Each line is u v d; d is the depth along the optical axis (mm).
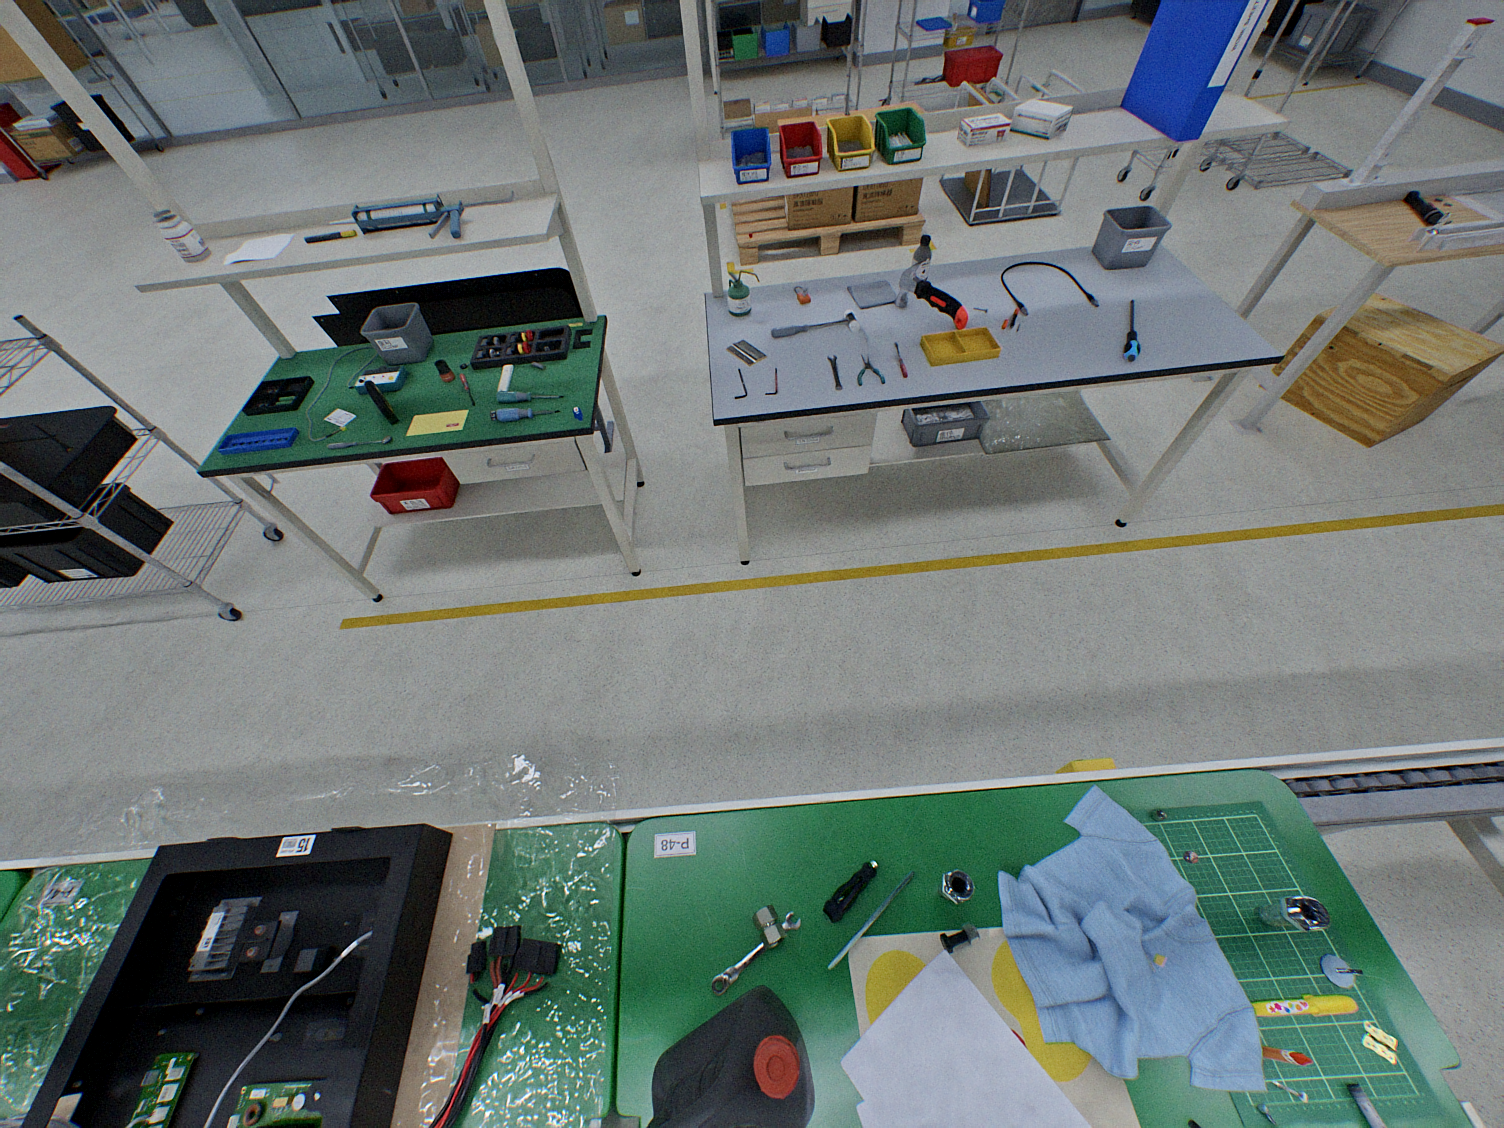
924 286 1703
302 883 939
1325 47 4325
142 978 861
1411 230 1876
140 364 3614
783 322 1832
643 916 870
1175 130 1397
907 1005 775
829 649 1976
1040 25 6097
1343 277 2964
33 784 1957
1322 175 3549
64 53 5576
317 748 1936
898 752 1747
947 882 780
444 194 1569
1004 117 1482
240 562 2493
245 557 2508
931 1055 742
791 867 890
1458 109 3945
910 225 3484
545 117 5864
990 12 4307
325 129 6362
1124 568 2056
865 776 1714
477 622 2184
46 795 1928
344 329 2032
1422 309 2753
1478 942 1358
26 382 3614
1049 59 5453
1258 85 4591
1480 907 1396
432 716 1967
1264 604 1922
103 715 2095
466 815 1757
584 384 1701
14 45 5373
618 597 2191
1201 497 2212
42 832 1852
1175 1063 719
